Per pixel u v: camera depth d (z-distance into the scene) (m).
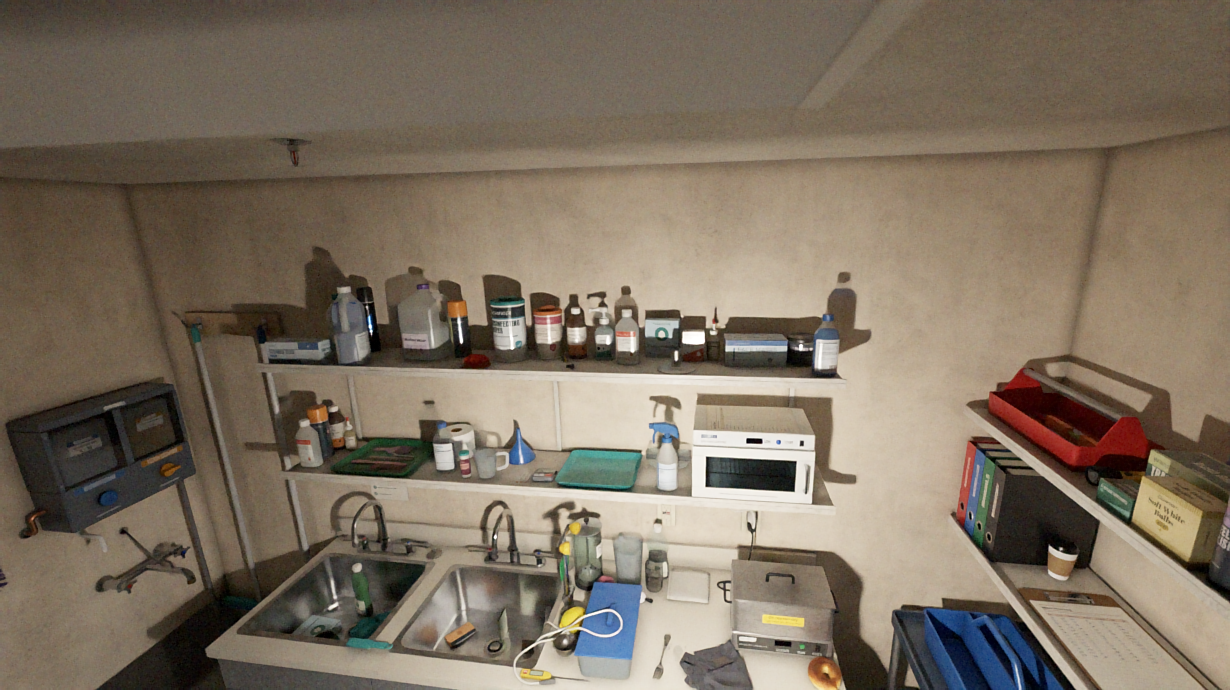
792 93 0.400
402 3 0.230
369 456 1.882
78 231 1.787
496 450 1.926
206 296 1.990
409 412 1.980
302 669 1.594
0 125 0.459
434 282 1.828
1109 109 0.874
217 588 2.315
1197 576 0.858
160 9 0.241
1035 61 0.586
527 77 0.340
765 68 0.331
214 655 1.604
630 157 1.408
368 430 2.030
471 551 1.992
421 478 1.726
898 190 1.525
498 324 1.646
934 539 1.782
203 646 2.251
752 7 0.234
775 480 1.620
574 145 1.163
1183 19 0.465
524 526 2.031
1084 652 1.173
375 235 1.818
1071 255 1.498
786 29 0.263
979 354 1.606
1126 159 1.362
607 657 1.438
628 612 1.599
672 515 1.910
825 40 0.280
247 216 1.877
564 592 1.686
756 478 1.635
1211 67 0.626
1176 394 1.203
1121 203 1.376
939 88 0.703
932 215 1.528
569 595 1.689
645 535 1.956
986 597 1.806
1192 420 1.162
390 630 1.662
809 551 1.867
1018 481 1.420
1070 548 1.383
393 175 1.753
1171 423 1.215
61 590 1.757
